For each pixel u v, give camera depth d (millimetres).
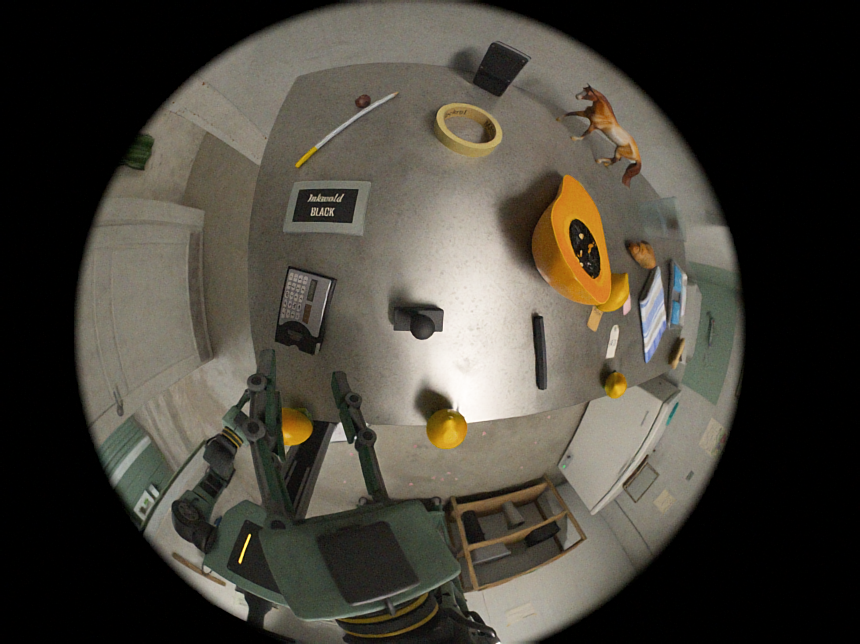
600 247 192
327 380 283
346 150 204
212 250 964
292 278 234
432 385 294
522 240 249
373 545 50
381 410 300
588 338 296
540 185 227
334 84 156
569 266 167
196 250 872
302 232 221
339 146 201
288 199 215
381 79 161
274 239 228
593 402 1402
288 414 250
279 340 258
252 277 238
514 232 246
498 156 215
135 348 392
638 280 275
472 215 238
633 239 250
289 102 158
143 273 423
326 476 1492
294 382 281
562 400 326
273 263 236
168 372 661
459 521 1340
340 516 74
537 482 1775
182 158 508
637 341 316
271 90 147
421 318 207
